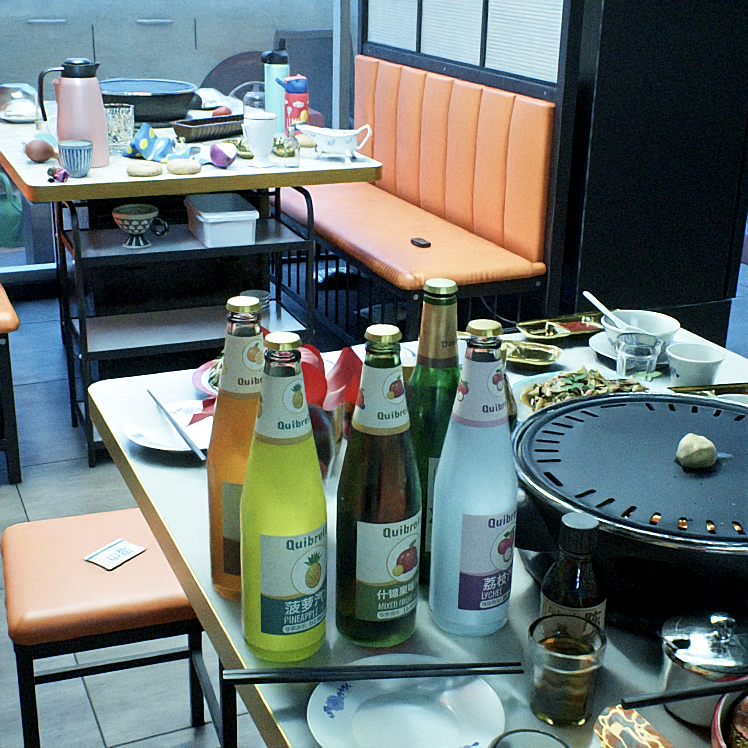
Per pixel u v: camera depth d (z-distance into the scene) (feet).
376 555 3.180
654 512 3.360
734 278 12.118
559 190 10.878
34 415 11.087
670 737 2.969
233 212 9.783
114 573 5.588
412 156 13.273
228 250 9.851
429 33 12.955
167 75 20.975
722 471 3.609
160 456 4.466
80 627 5.306
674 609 3.387
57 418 11.031
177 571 3.856
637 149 11.098
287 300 14.714
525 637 3.371
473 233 12.329
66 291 10.386
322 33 19.927
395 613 3.257
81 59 9.543
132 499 9.507
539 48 10.953
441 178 12.720
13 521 9.117
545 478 3.531
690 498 3.438
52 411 11.187
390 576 3.208
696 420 4.001
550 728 2.989
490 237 11.889
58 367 12.301
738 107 11.412
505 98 11.330
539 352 5.553
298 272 13.498
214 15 20.997
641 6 10.600
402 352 4.591
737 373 5.466
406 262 10.887
